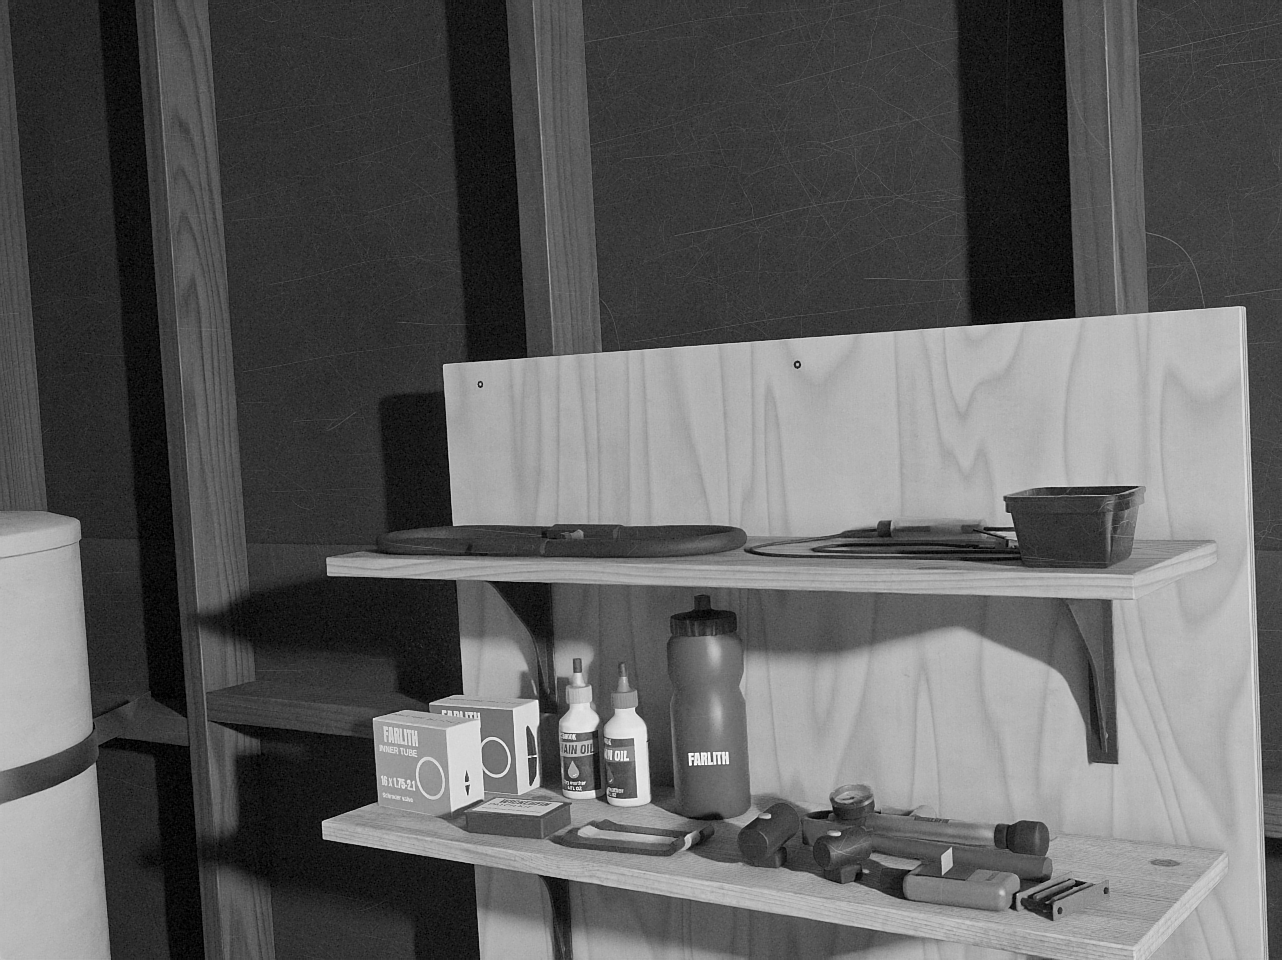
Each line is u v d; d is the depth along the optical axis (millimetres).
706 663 1482
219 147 2100
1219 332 1288
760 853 1310
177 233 2044
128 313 2233
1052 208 1469
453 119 1869
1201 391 1300
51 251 2321
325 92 1983
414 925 2008
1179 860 1297
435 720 1583
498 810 1492
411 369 1937
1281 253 1358
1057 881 1228
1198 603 1314
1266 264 1366
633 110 1724
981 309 1516
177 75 2047
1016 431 1392
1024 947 1158
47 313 2338
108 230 2244
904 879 1232
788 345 1515
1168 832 1344
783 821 1343
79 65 2252
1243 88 1365
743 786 1503
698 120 1678
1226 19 1369
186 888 2259
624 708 1559
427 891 1991
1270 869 1403
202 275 2076
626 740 1550
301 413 2052
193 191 2066
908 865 1324
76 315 2300
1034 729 1404
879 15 1552
